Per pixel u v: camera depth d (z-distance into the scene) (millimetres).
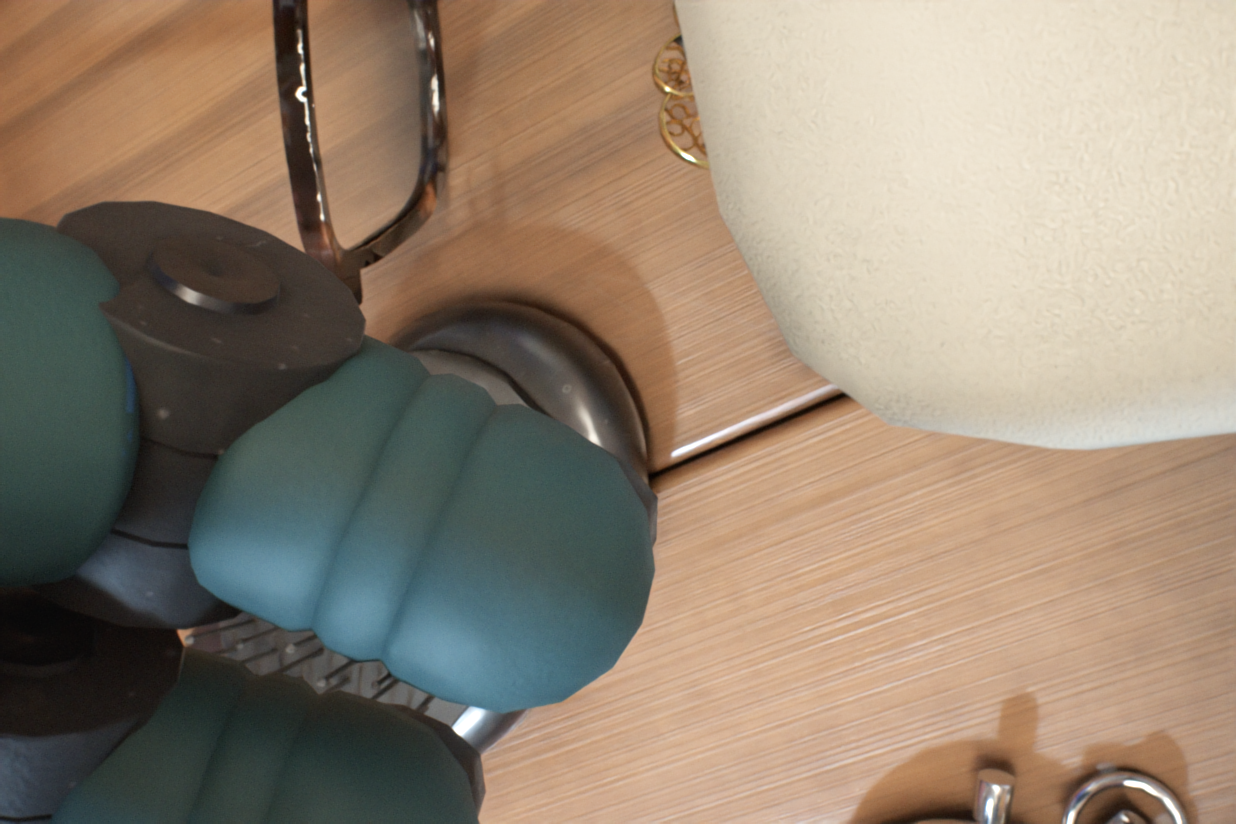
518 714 338
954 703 317
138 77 357
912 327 62
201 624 86
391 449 82
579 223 326
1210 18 54
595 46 317
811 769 332
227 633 355
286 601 83
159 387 79
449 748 94
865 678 323
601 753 349
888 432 311
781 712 331
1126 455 295
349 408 82
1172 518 295
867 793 328
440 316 328
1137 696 304
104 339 78
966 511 308
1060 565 304
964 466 307
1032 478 303
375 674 339
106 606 84
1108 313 59
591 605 82
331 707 90
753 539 326
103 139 364
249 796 85
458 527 81
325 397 82
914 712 321
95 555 83
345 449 81
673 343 324
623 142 319
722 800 341
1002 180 58
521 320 321
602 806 352
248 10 344
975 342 61
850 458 315
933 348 62
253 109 348
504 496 81
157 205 88
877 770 326
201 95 352
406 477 81
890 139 59
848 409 313
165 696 87
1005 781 307
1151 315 58
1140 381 61
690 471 328
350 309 87
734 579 329
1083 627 305
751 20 61
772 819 337
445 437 82
